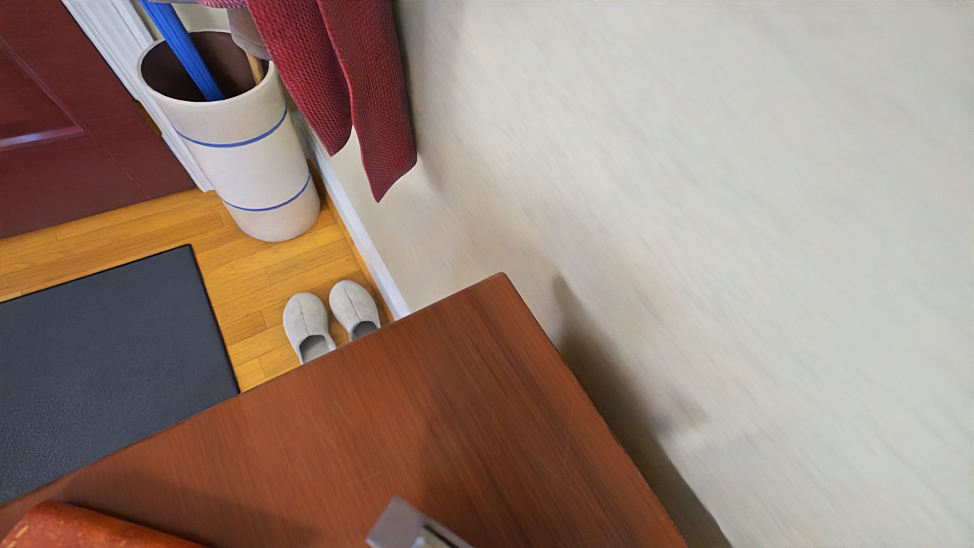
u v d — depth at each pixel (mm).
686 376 217
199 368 961
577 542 204
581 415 235
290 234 1142
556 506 211
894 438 140
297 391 220
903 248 117
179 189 1166
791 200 137
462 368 239
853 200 123
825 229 132
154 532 177
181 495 192
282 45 322
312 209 1156
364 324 1058
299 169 1033
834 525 175
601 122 197
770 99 131
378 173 395
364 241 1011
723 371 193
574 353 317
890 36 103
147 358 956
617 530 210
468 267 451
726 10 132
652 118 172
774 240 148
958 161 102
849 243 128
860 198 121
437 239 510
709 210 166
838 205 127
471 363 241
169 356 964
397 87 358
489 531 201
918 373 127
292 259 1134
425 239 558
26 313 969
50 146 936
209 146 851
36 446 850
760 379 177
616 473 223
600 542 206
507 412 231
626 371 265
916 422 133
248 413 212
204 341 992
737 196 153
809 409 163
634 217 204
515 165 281
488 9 237
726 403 200
